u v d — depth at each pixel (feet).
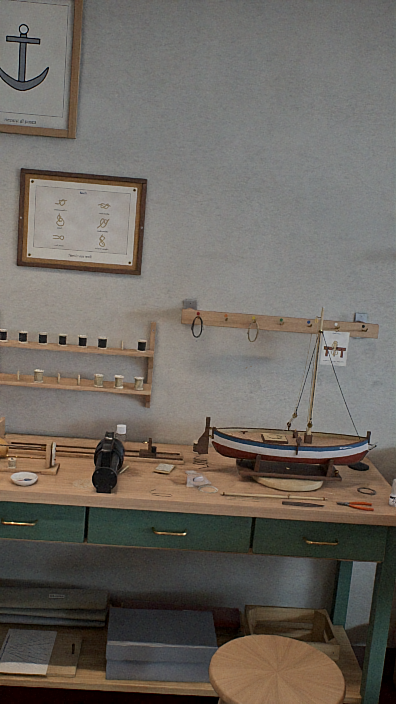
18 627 7.605
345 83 7.363
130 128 7.370
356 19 7.260
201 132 7.400
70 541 6.422
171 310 7.706
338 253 7.660
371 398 7.947
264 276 7.676
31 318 7.671
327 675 5.580
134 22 7.196
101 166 7.425
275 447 6.798
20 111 7.249
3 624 7.637
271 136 7.430
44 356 7.746
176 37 7.233
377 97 7.398
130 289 7.653
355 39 7.293
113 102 7.321
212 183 7.491
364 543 6.518
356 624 8.412
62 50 7.166
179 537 6.450
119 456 6.780
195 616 7.403
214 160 7.452
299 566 8.262
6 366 7.751
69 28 7.134
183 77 7.301
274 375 7.866
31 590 7.823
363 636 8.441
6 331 7.500
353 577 8.308
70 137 7.277
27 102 7.237
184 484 6.758
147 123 7.367
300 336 7.801
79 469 6.921
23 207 7.430
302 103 7.383
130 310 7.691
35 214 7.460
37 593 7.775
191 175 7.471
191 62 7.279
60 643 7.319
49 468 6.768
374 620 6.720
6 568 8.149
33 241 7.506
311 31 7.266
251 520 6.446
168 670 6.902
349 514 6.425
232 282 7.676
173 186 7.484
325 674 5.591
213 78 7.313
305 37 7.274
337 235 7.627
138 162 7.430
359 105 7.405
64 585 8.207
